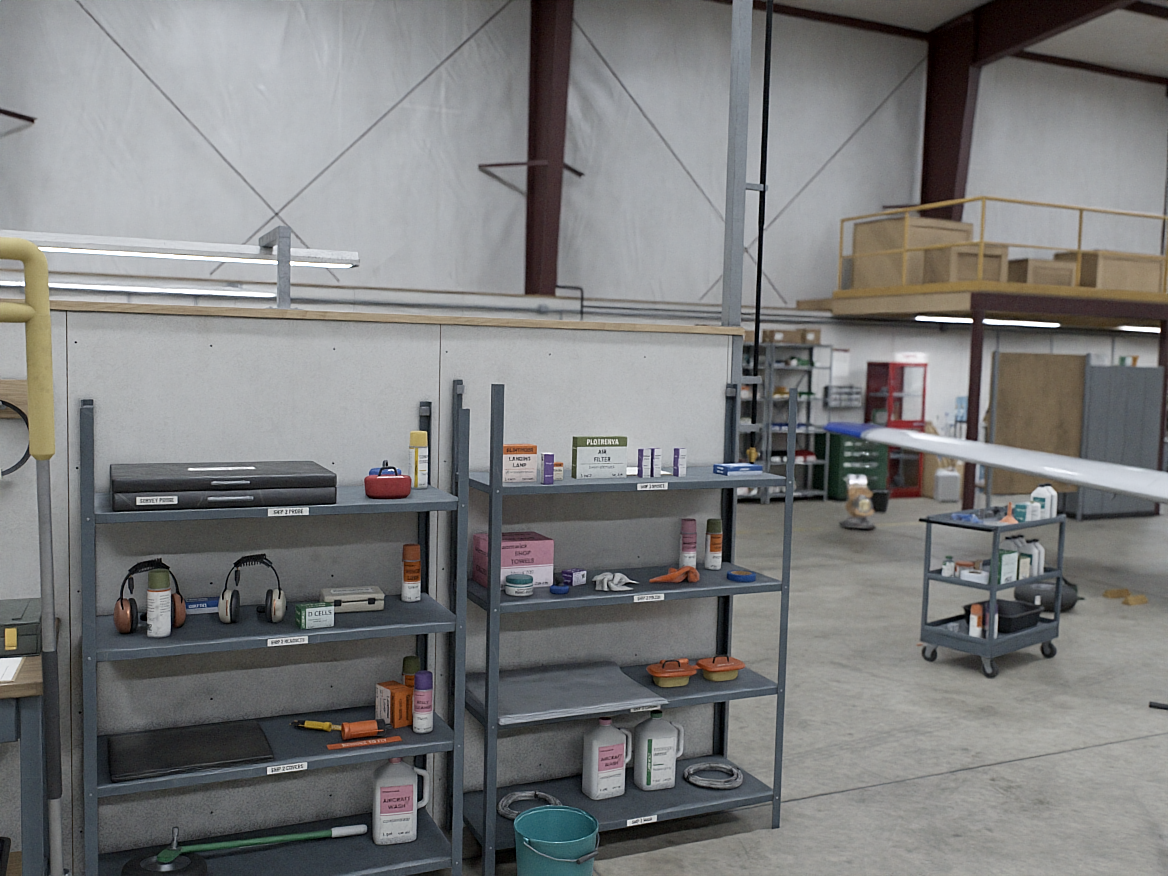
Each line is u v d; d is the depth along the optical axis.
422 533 3.929
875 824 4.222
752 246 14.550
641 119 13.708
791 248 14.820
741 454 13.775
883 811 4.346
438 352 3.910
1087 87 16.853
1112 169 17.234
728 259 4.427
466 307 12.095
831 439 13.880
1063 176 16.794
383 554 3.886
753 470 4.130
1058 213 16.829
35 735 2.861
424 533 3.932
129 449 3.505
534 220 13.011
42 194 11.002
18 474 3.377
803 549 10.289
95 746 3.095
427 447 3.776
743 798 4.093
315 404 3.742
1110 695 5.962
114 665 3.540
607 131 13.533
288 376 3.696
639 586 3.960
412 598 3.785
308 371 3.723
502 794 4.071
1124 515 12.986
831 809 4.352
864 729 5.307
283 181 11.949
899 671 6.317
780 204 14.693
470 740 4.085
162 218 11.476
